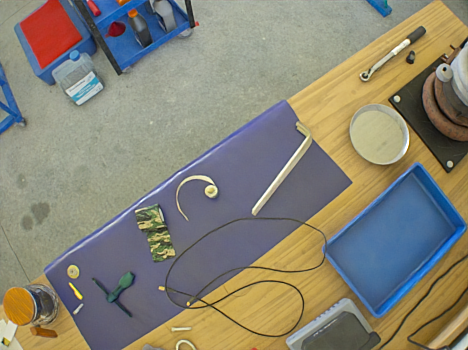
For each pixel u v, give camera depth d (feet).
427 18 3.146
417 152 2.773
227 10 6.561
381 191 2.699
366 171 2.747
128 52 5.921
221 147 2.832
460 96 2.318
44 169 5.828
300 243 2.619
